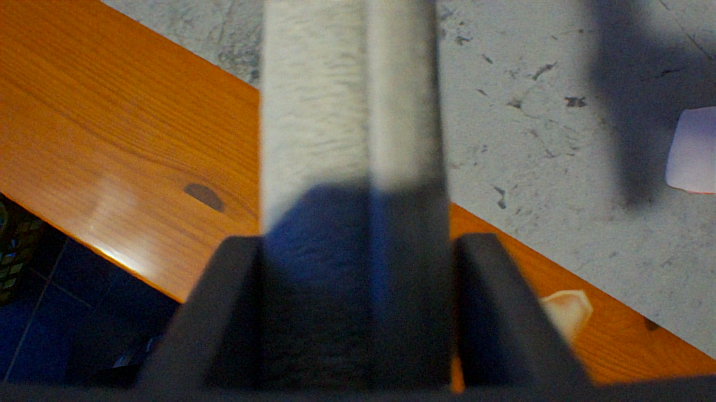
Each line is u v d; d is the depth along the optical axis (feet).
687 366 1.323
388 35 0.310
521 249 1.280
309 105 0.312
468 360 0.295
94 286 4.029
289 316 0.302
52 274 4.012
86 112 1.212
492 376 0.241
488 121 1.253
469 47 1.240
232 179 1.238
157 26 1.203
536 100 1.255
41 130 1.208
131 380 2.414
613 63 1.258
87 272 4.020
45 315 4.024
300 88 0.316
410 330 0.289
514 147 1.259
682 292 1.304
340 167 0.305
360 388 0.290
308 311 0.298
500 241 0.333
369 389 0.290
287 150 0.315
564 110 1.260
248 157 1.237
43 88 1.202
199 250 1.244
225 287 0.277
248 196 1.242
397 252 0.292
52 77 1.202
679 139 1.243
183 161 1.230
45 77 1.201
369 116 0.311
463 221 1.269
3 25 1.187
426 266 0.299
